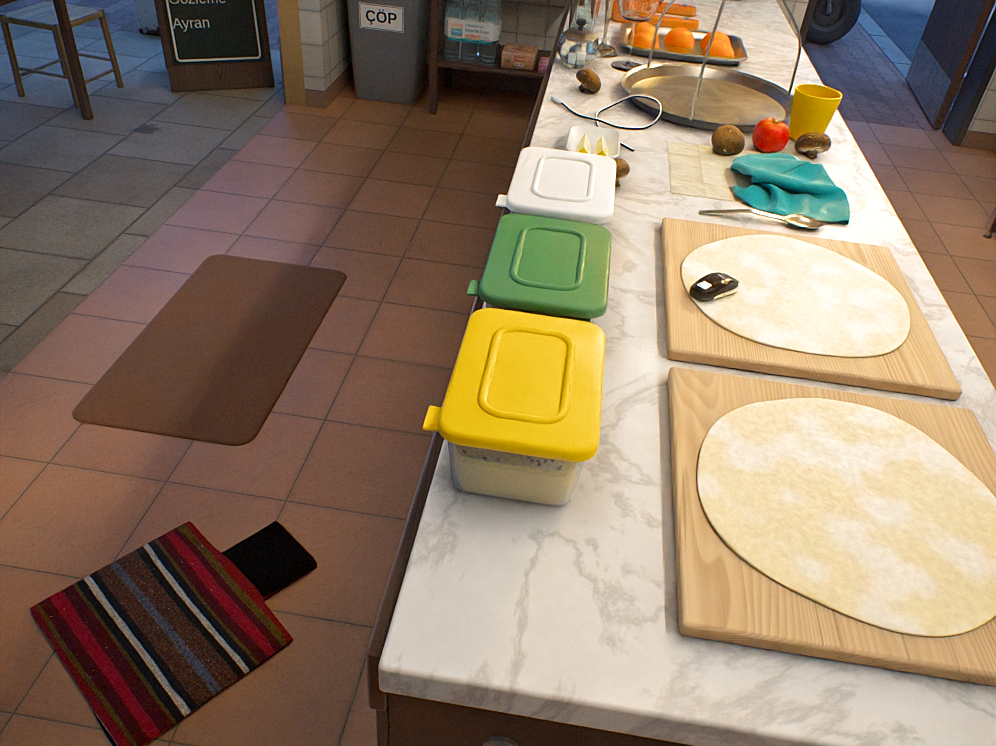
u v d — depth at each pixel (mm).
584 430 684
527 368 746
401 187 3301
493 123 3941
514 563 673
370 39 3866
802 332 952
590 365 757
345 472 2004
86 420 2071
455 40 3788
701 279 1002
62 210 2934
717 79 1751
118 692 1490
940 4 4641
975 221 3470
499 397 710
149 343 2344
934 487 758
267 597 1688
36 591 1668
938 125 4332
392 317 2556
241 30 3933
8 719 1454
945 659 612
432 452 819
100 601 1639
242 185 3204
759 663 615
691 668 607
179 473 1959
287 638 1612
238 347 2362
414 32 3822
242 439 2060
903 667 614
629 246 1127
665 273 1048
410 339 2470
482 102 4161
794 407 837
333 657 1601
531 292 851
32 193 3018
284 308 2539
